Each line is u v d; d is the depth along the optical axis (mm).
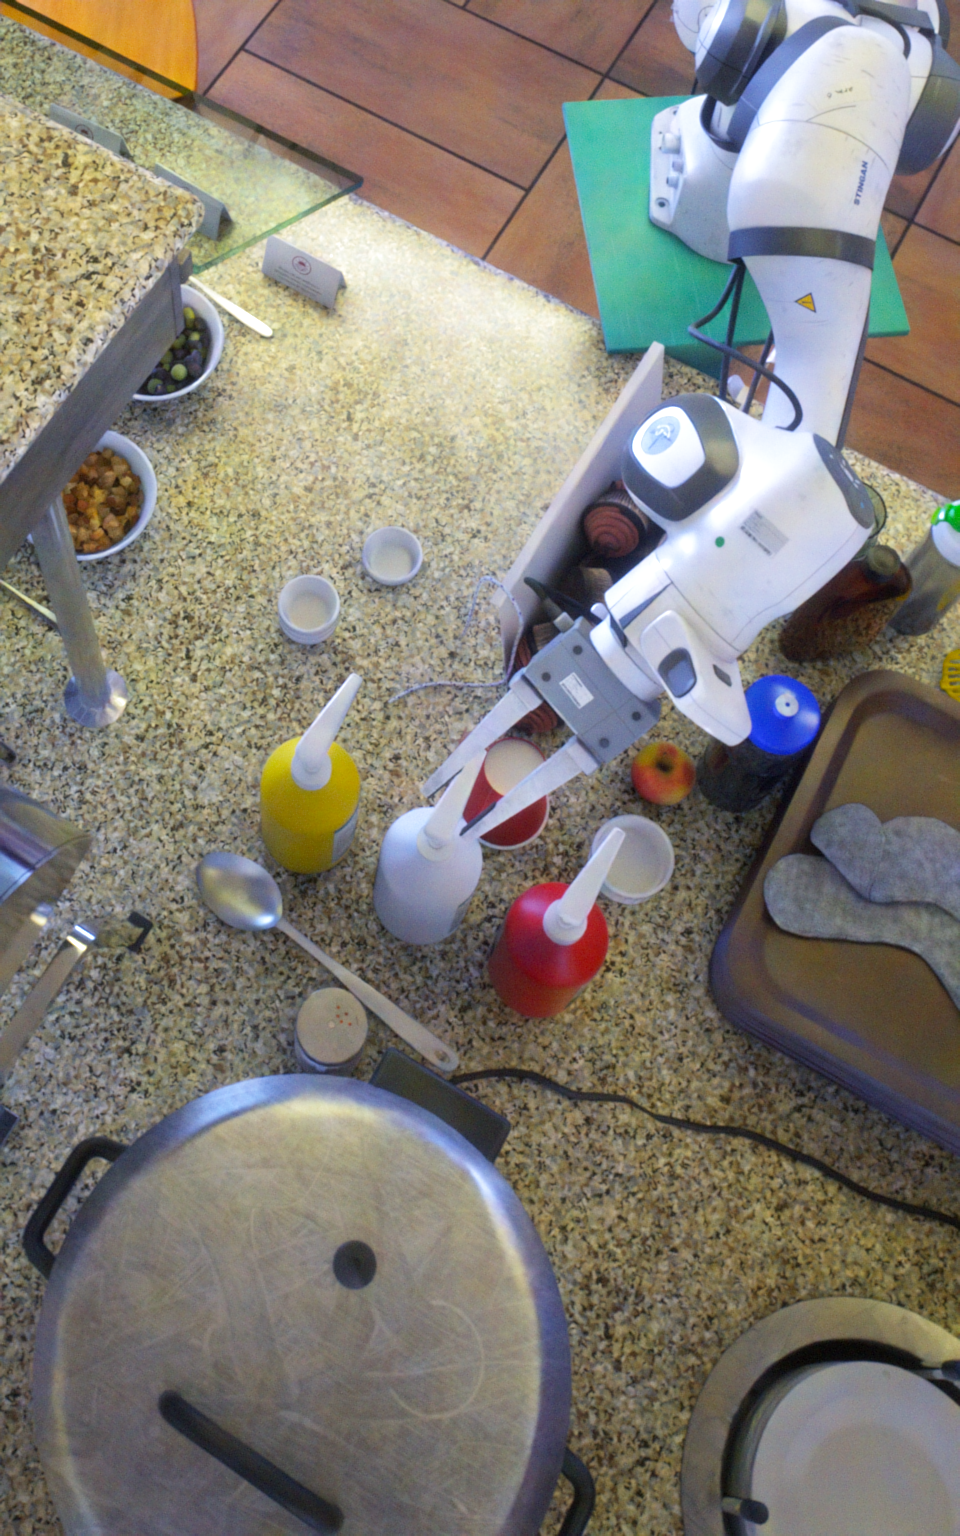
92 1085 1609
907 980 1587
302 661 1804
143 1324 1248
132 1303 1255
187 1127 1322
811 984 1584
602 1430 1485
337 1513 1168
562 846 1718
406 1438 1214
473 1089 1612
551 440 1929
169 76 2717
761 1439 1451
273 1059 1622
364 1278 1254
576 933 1478
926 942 1596
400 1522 1194
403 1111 1334
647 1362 1510
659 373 1785
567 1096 1602
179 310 1327
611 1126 1599
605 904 1693
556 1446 1236
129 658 1803
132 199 1238
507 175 3196
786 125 1290
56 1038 1627
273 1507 1194
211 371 1898
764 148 1294
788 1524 1430
